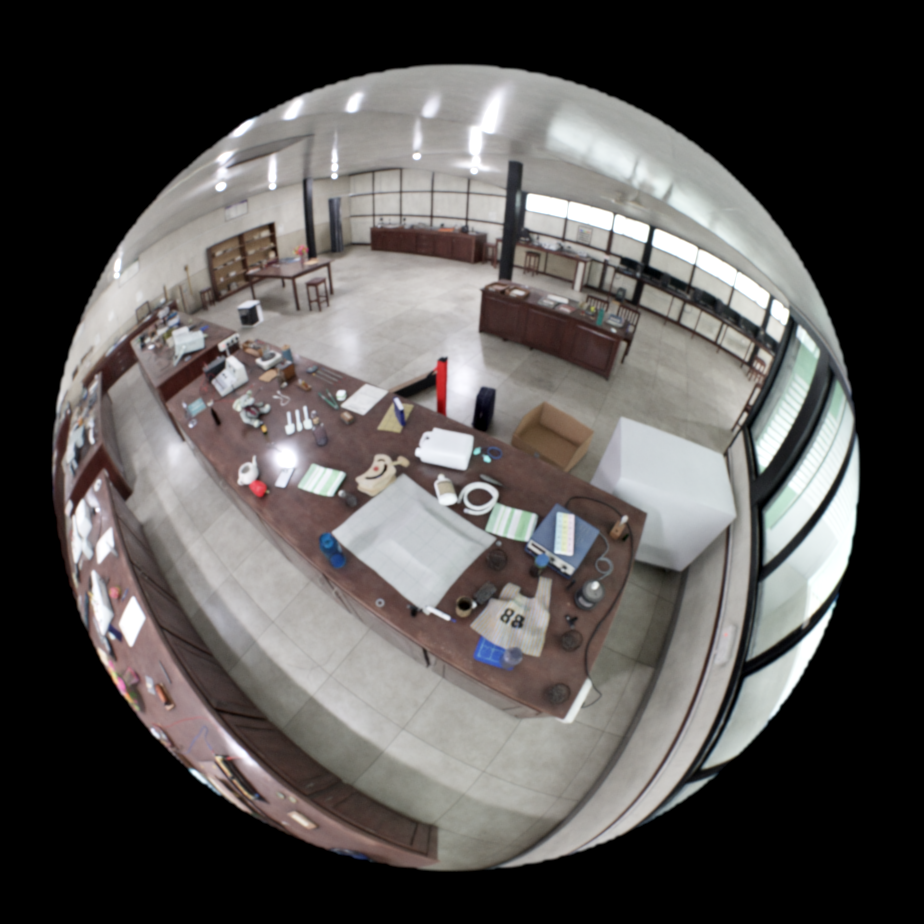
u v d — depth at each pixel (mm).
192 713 846
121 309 4024
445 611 1410
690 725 988
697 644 1541
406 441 2092
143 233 1398
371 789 1323
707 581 1894
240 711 1245
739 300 4941
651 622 2163
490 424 3577
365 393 2405
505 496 1843
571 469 3201
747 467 1922
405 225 8292
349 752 1511
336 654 1990
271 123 569
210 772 560
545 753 1552
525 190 6179
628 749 1375
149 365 2988
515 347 4750
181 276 5485
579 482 1927
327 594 2152
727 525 1801
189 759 546
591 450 3390
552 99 372
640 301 6752
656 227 5181
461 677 1436
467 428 2191
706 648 1401
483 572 1544
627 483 1926
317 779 1070
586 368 4368
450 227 8100
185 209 2139
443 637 1329
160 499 2682
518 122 988
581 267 6541
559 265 7316
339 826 613
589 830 713
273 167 2310
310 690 1784
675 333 6081
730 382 4928
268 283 7412
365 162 4506
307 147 1742
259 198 6018
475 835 1050
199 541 2438
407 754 1550
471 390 3967
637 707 1707
